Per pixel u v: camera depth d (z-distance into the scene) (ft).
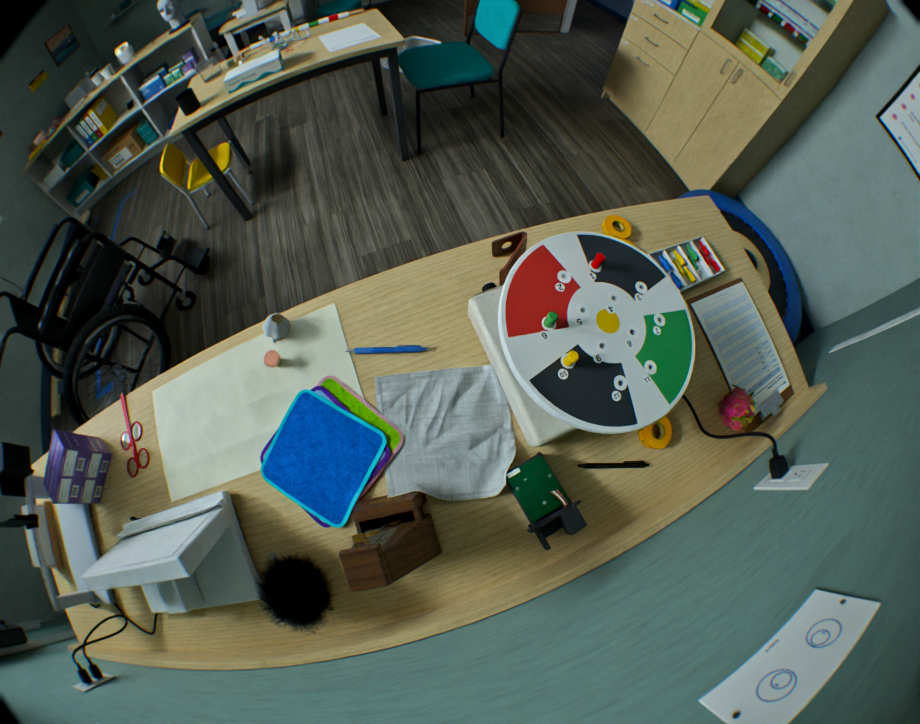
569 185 5.289
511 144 5.465
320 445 1.725
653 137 5.452
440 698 0.863
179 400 1.740
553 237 1.550
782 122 3.005
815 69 1.701
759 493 1.275
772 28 2.130
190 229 4.785
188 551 1.088
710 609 0.771
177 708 0.696
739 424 1.634
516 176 5.260
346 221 4.883
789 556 0.735
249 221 4.841
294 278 4.617
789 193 4.089
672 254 2.166
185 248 4.686
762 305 2.155
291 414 1.747
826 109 2.344
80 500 1.284
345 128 5.437
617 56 4.875
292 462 1.694
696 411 1.914
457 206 5.032
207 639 1.385
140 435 1.652
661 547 1.377
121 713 0.449
